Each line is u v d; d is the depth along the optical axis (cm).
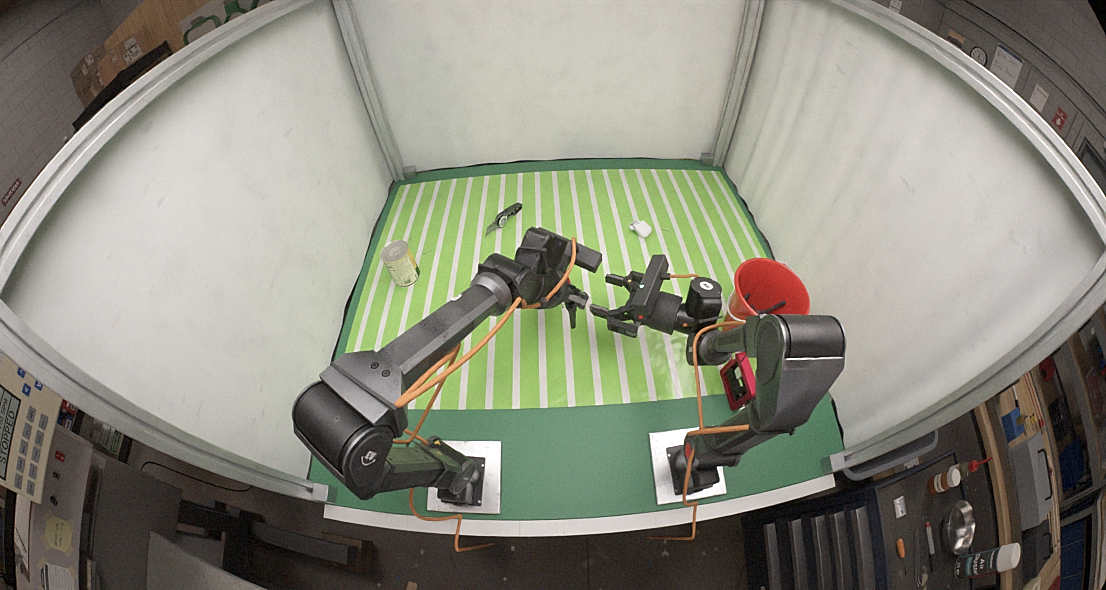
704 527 127.7
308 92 66.4
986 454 49.3
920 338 41.6
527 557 127.1
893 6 203.3
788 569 79.5
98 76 83.2
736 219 100.2
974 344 29.4
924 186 37.3
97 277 22.6
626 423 69.0
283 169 61.9
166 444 28.9
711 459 48.6
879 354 51.9
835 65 51.3
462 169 120.9
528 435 68.9
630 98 101.1
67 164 14.3
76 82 72.4
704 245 94.5
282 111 58.1
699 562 119.4
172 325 35.9
